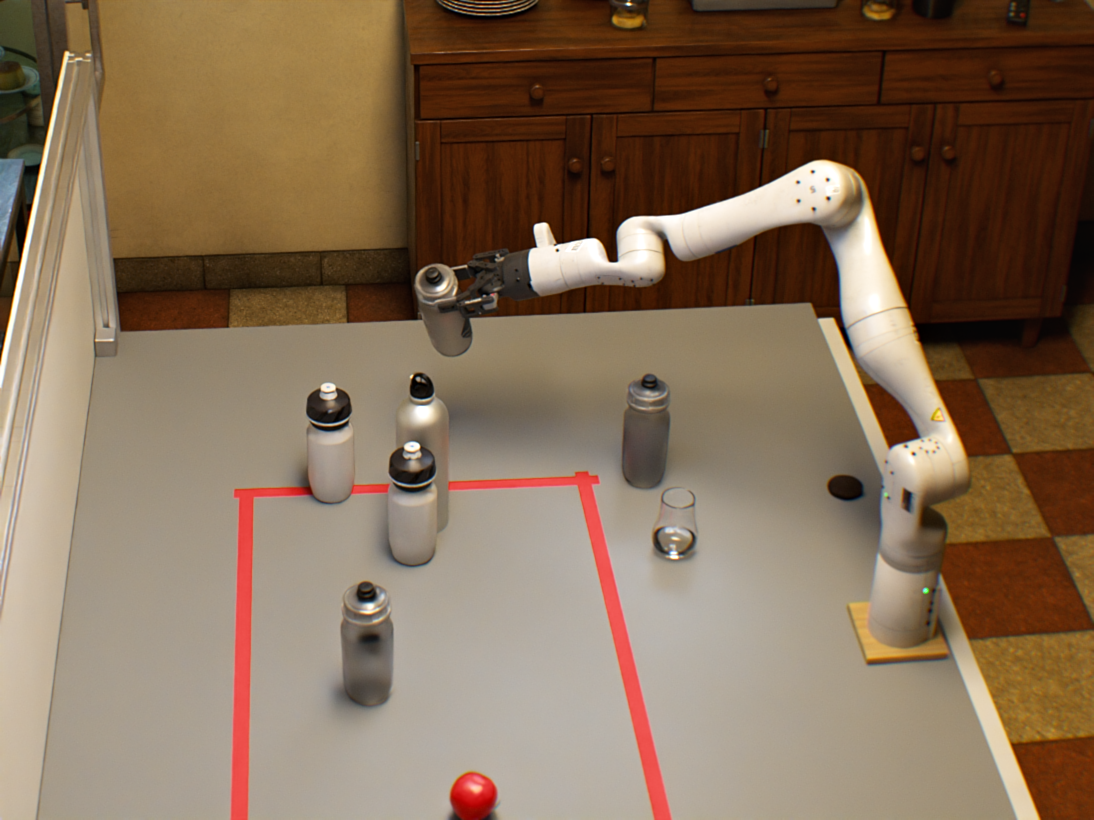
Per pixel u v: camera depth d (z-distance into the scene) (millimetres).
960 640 2827
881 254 2798
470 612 2930
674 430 3300
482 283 3085
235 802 2614
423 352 3526
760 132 4408
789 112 4391
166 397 3432
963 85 4363
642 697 2758
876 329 2728
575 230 4533
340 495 3155
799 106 4386
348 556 3051
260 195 5024
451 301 3097
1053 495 4283
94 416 3390
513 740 2697
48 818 2596
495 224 4529
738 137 4425
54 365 3005
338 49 4828
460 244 4554
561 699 2763
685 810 2569
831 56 4324
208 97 4886
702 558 3014
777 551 3019
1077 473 4346
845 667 2789
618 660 2826
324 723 2739
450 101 4366
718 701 2744
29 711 2591
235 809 2603
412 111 4480
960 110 4394
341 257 5104
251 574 3021
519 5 4420
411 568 3021
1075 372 4686
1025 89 4370
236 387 3452
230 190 5016
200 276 5126
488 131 4404
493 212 4514
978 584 4043
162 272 5118
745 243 4557
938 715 2694
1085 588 4010
